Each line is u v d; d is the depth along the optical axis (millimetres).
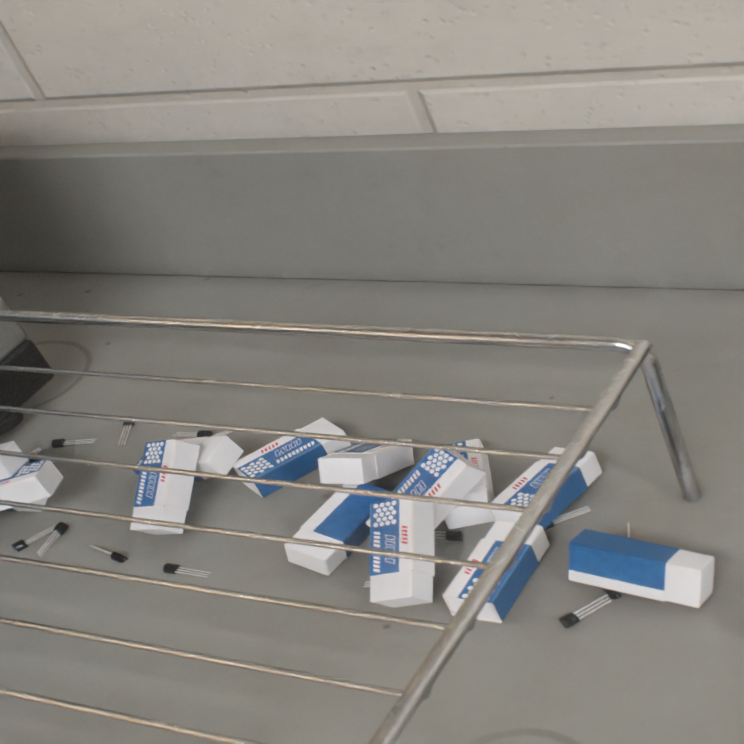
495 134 635
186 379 574
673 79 588
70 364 731
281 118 691
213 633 533
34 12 702
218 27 663
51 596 576
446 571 529
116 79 715
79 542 602
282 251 733
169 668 523
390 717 366
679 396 582
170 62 692
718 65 575
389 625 513
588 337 487
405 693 372
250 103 691
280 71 668
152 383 695
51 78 733
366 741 470
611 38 585
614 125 617
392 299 704
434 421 610
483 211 658
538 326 651
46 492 601
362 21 628
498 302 677
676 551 483
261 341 702
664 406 495
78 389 708
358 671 498
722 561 498
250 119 699
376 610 521
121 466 534
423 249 692
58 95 740
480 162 636
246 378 677
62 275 821
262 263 747
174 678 518
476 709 470
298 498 589
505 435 589
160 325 574
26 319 609
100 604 564
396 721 365
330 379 658
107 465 537
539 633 491
